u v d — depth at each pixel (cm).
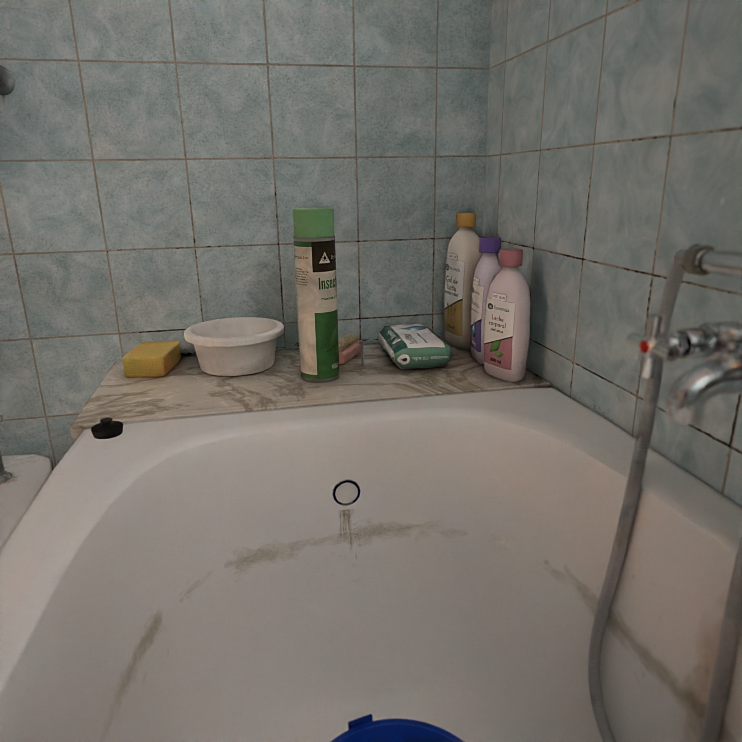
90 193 100.9
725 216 57.6
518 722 79.7
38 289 103.7
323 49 101.5
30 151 97.3
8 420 109.3
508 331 91.8
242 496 78.3
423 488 83.7
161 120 99.8
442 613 86.1
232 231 107.3
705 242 60.4
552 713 76.6
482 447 81.9
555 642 76.9
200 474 74.9
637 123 69.2
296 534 81.4
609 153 74.9
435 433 82.4
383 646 84.9
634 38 68.6
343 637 83.9
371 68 103.9
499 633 84.0
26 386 108.1
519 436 78.9
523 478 79.2
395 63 104.5
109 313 107.3
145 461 69.6
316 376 95.2
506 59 100.9
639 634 63.7
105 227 102.9
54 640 47.0
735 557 51.7
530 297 99.0
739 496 58.6
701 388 42.6
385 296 116.8
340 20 100.7
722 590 52.9
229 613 79.2
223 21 97.3
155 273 106.8
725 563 52.5
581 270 83.2
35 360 107.1
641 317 71.2
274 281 111.5
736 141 55.7
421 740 63.7
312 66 101.9
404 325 113.3
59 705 46.4
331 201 109.3
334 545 82.8
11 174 97.7
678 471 64.9
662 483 62.5
